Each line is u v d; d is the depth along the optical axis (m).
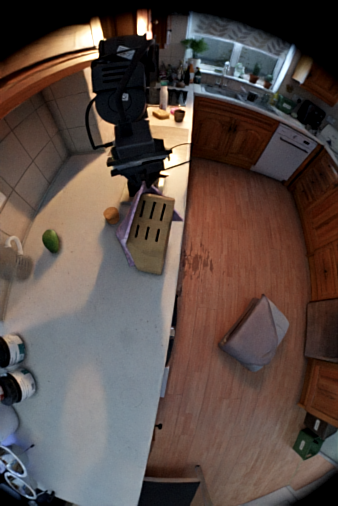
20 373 0.337
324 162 1.012
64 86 0.276
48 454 0.288
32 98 0.257
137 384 0.389
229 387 1.160
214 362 1.223
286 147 1.216
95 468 0.290
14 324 0.415
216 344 1.263
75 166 0.590
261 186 1.740
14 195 0.390
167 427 1.058
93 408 0.362
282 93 0.851
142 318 0.437
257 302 1.221
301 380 1.139
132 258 0.390
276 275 1.429
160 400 1.132
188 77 0.890
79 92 0.313
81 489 0.243
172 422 1.073
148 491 0.651
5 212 0.373
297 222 1.621
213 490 0.773
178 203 0.535
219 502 0.682
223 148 1.542
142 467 0.303
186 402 1.128
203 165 1.783
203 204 1.614
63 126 0.451
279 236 1.548
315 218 1.306
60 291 0.450
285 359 1.211
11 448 0.225
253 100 0.909
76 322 0.428
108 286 0.458
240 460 0.907
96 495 0.238
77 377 0.386
